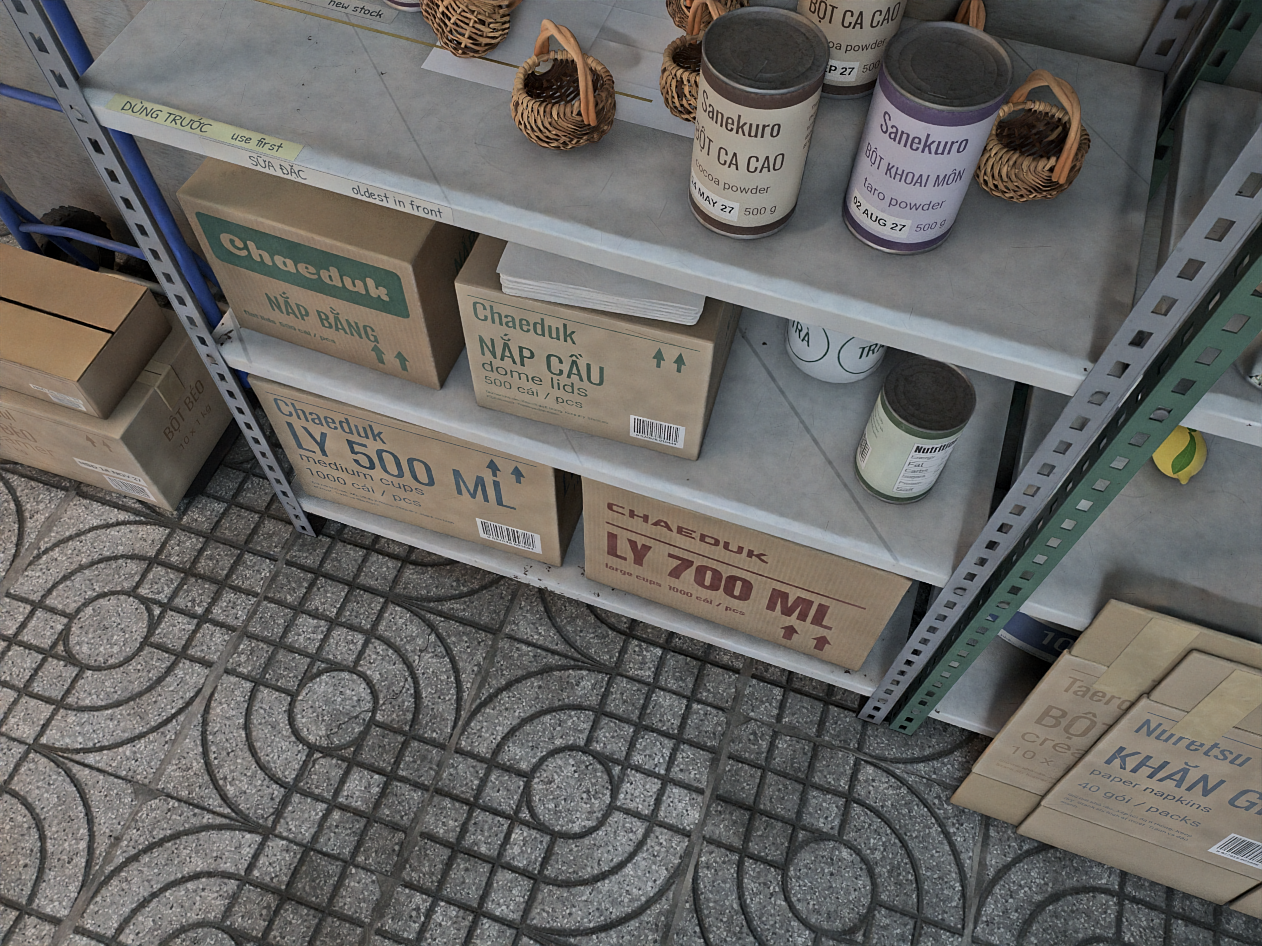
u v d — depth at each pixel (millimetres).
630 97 1052
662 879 1549
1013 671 1595
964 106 812
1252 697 1183
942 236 951
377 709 1669
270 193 1194
